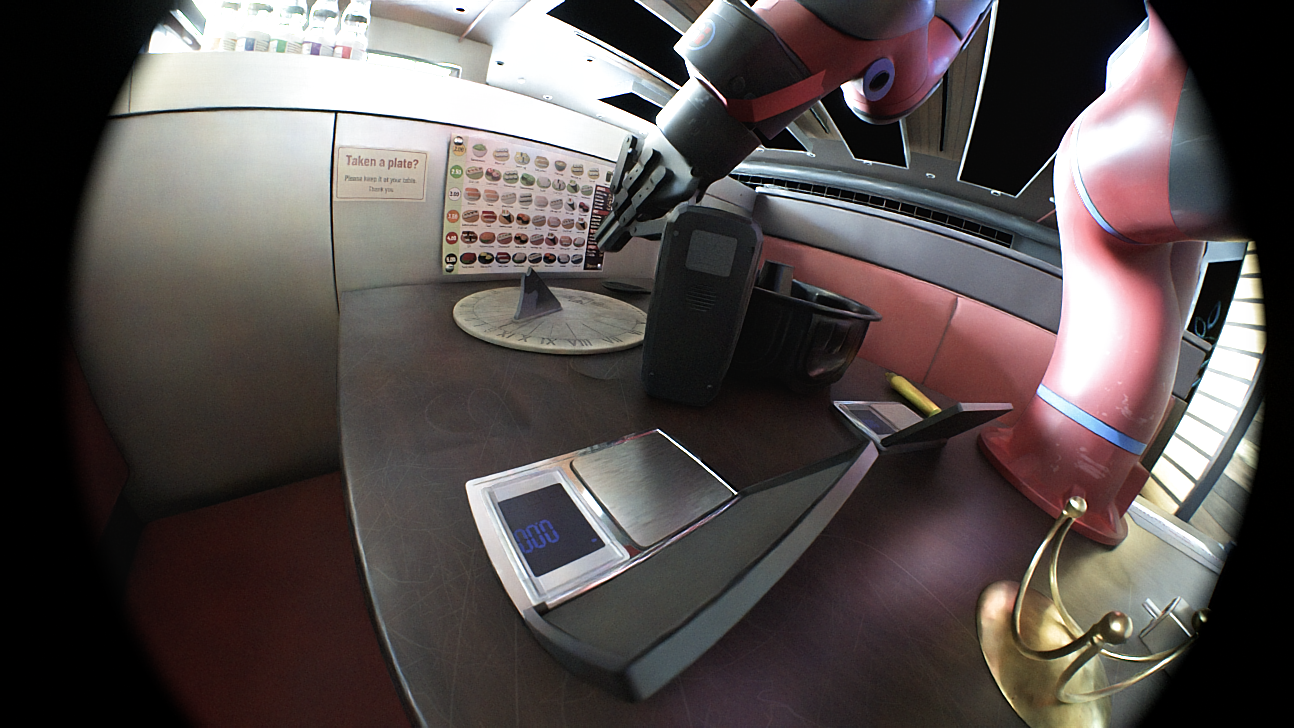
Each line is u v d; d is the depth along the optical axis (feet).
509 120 1.402
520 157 1.535
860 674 0.284
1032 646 0.249
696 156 0.712
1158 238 0.306
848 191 20.579
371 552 0.315
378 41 6.868
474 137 1.318
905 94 0.639
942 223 16.830
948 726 0.199
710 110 0.632
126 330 0.424
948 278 2.234
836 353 0.974
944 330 2.256
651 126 20.270
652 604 0.227
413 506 0.404
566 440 0.640
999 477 0.749
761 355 0.969
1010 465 0.751
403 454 0.488
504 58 11.029
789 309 0.896
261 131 0.657
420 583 0.307
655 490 0.521
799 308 0.890
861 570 0.444
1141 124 0.208
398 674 0.207
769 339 0.939
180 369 0.655
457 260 1.534
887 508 0.593
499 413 0.669
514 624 0.302
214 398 0.806
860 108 0.785
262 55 0.502
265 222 0.815
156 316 0.530
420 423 0.572
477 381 0.763
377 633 0.241
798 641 0.332
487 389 0.741
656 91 13.964
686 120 0.664
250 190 0.718
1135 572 0.331
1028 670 0.221
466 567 0.349
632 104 14.105
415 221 1.330
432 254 1.461
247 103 0.551
